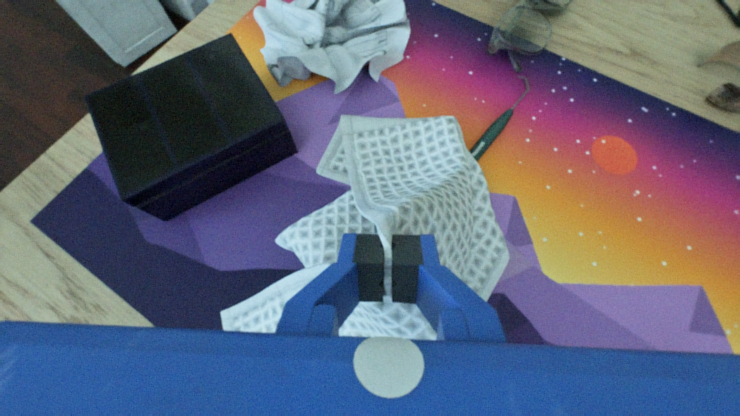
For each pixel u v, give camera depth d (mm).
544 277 219
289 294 187
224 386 53
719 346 203
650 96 271
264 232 233
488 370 53
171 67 230
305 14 256
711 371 52
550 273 220
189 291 219
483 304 75
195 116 215
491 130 249
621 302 213
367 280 95
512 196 240
